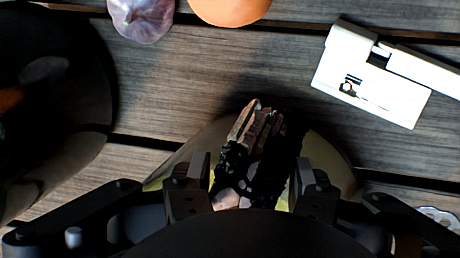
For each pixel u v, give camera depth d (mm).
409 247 184
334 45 449
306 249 109
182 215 173
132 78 544
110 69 549
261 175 237
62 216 181
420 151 480
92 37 544
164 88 537
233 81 513
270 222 118
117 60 543
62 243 172
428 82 441
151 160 566
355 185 476
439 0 438
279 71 497
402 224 187
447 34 855
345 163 476
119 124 565
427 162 481
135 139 581
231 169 235
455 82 434
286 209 382
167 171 413
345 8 462
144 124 556
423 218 192
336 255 112
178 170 243
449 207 486
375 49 447
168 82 534
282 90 501
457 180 478
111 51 542
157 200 211
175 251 111
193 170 231
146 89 543
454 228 489
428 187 491
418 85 442
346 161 503
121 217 206
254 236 112
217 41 506
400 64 443
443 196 485
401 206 202
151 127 555
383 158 492
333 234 121
